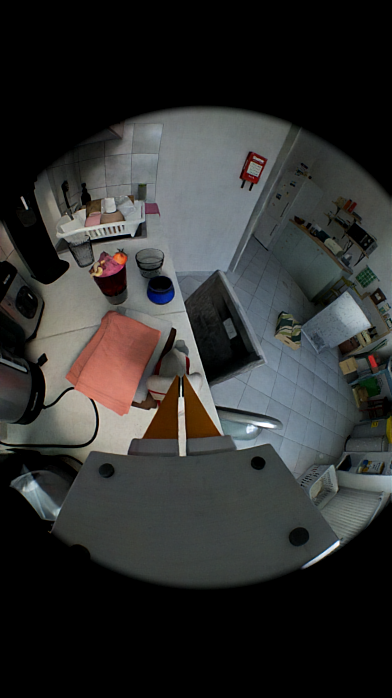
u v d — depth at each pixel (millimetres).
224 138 448
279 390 1377
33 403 178
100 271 243
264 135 395
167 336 336
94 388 247
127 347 288
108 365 263
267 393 1333
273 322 1771
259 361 597
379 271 1212
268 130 343
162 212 971
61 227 329
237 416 472
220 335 749
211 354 781
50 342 269
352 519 357
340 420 1396
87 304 340
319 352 1711
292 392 1403
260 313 1779
